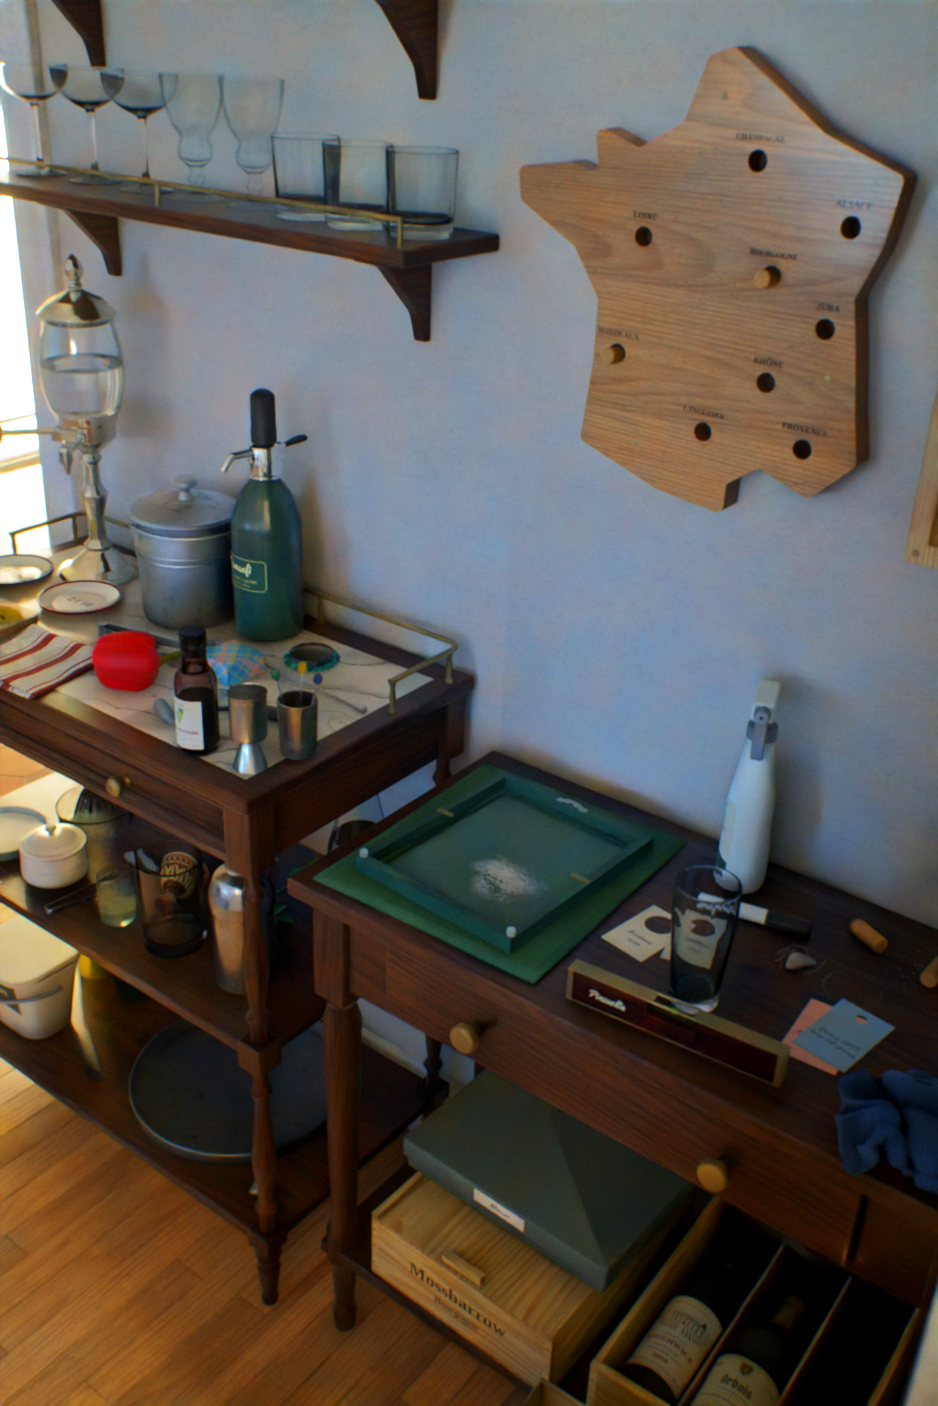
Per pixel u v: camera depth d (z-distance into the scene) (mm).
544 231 1544
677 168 1385
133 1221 2070
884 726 1498
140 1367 1852
